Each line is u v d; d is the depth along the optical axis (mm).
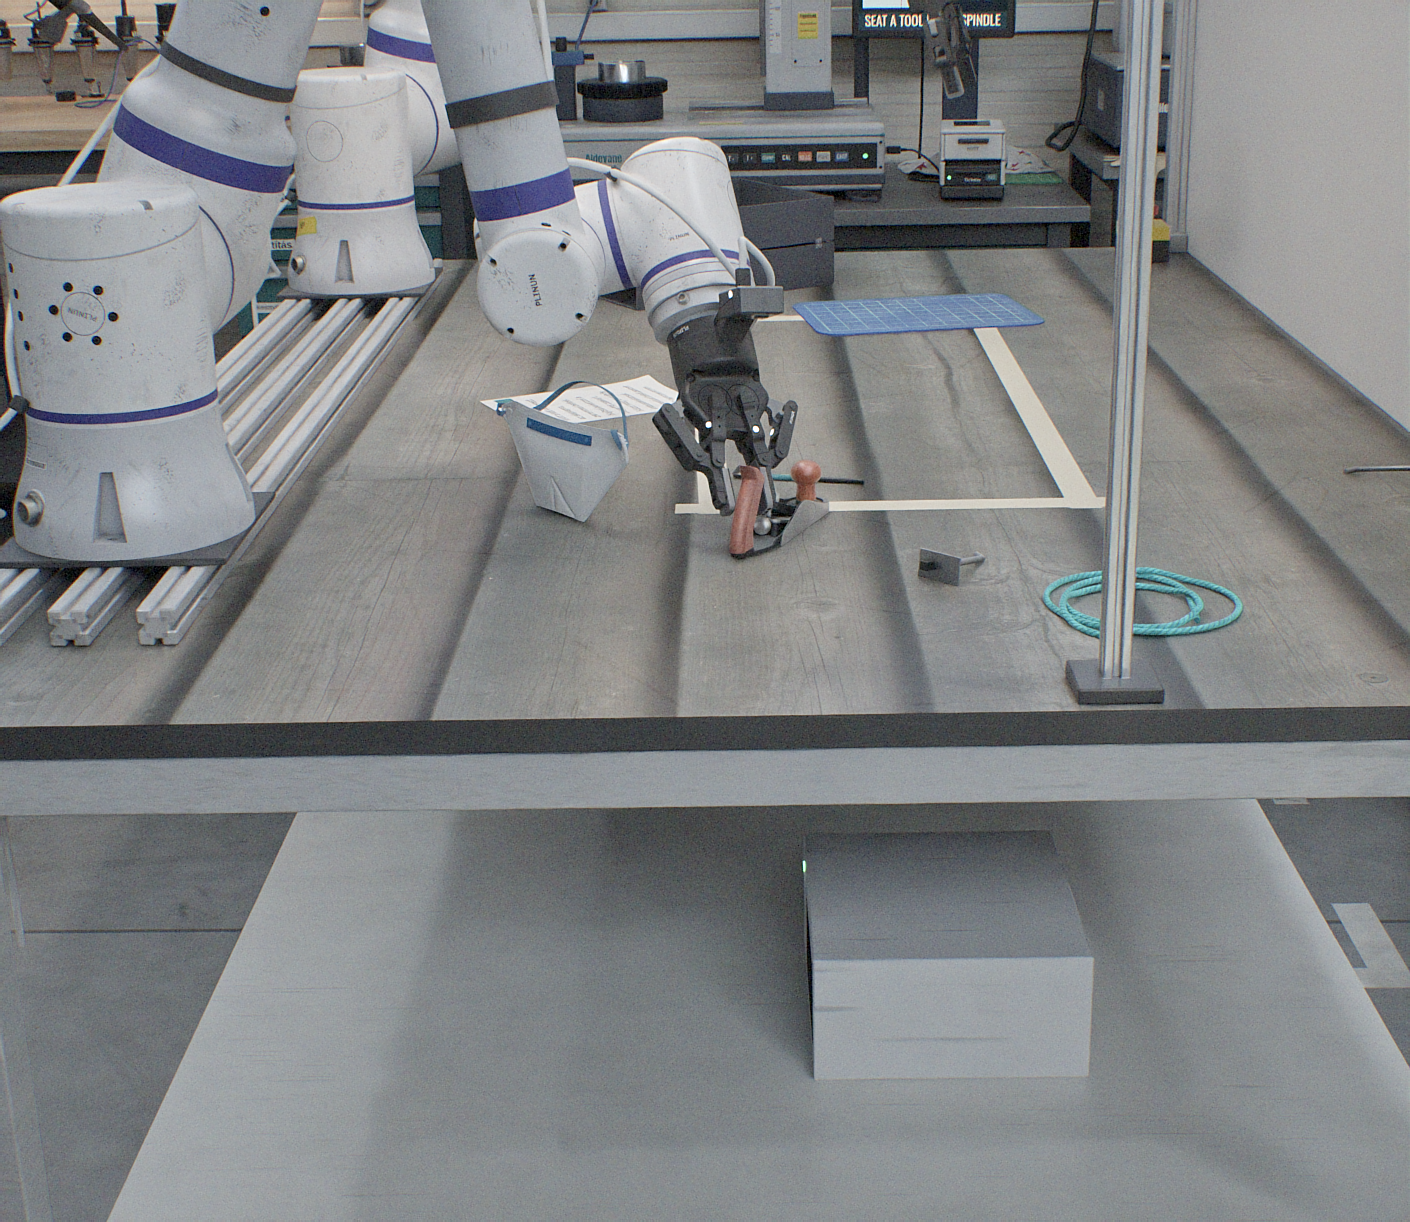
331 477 2064
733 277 1808
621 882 2390
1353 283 2326
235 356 2468
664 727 1456
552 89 1722
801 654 1565
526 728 1457
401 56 2890
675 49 4661
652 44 4659
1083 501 1929
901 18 4236
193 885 2932
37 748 1467
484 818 2562
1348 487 1955
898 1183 1828
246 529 1778
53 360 1675
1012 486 1982
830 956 1953
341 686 1522
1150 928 2259
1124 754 1469
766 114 4202
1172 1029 2061
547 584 1734
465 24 1666
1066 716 1449
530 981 2179
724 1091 1973
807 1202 1804
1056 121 4694
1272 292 2680
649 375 2462
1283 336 2592
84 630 1613
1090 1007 1958
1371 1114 1913
